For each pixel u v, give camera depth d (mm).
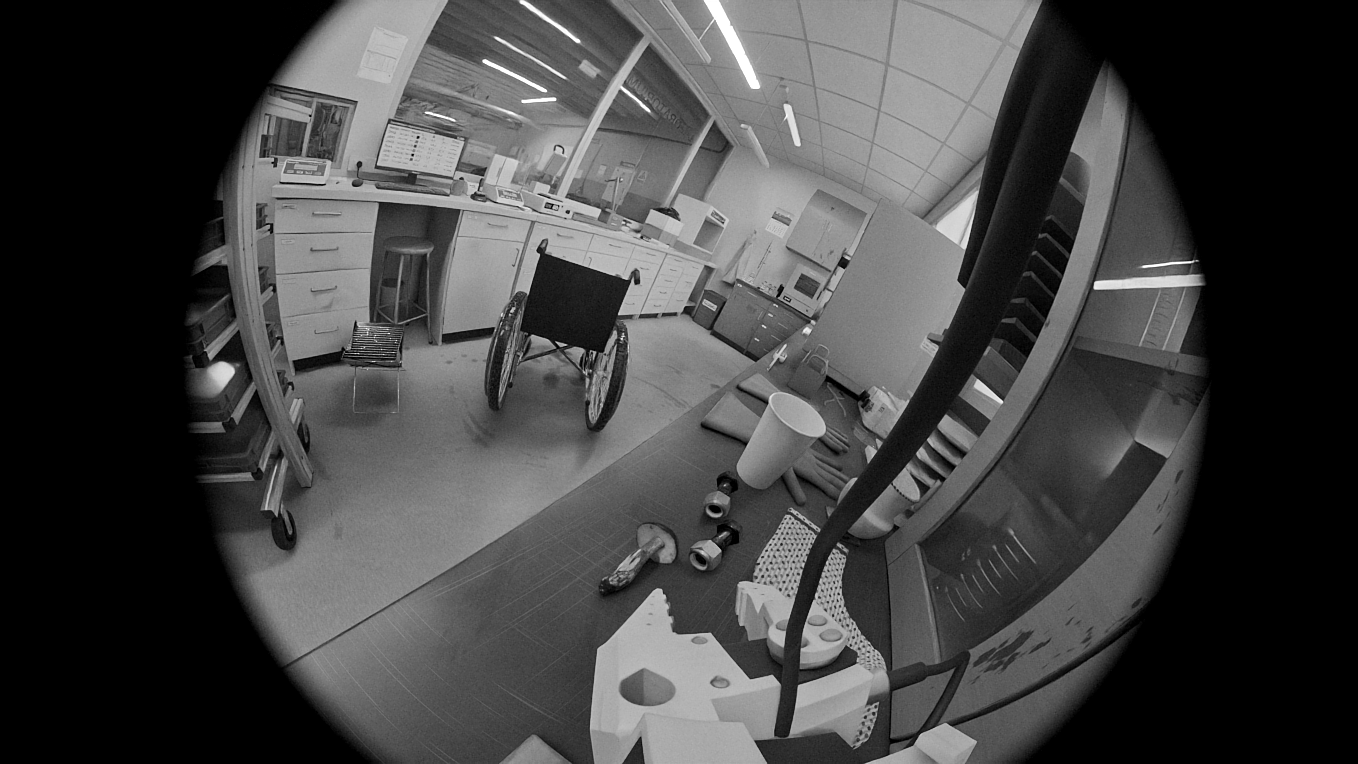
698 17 1296
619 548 193
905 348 841
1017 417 194
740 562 225
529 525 173
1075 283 144
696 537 234
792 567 233
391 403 938
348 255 681
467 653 78
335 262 632
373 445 733
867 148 2284
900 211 758
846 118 1978
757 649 60
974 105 872
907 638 157
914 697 97
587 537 189
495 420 1276
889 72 1107
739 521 271
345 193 525
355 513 500
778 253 4224
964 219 1497
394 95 658
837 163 3030
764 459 306
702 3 1116
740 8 1082
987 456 218
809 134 2677
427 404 1083
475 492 910
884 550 304
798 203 3938
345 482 540
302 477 379
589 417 1593
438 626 80
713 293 4435
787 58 1504
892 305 836
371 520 531
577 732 68
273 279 511
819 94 1820
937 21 515
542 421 1452
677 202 3532
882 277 833
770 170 3979
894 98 1335
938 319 775
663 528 189
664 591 176
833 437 539
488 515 867
